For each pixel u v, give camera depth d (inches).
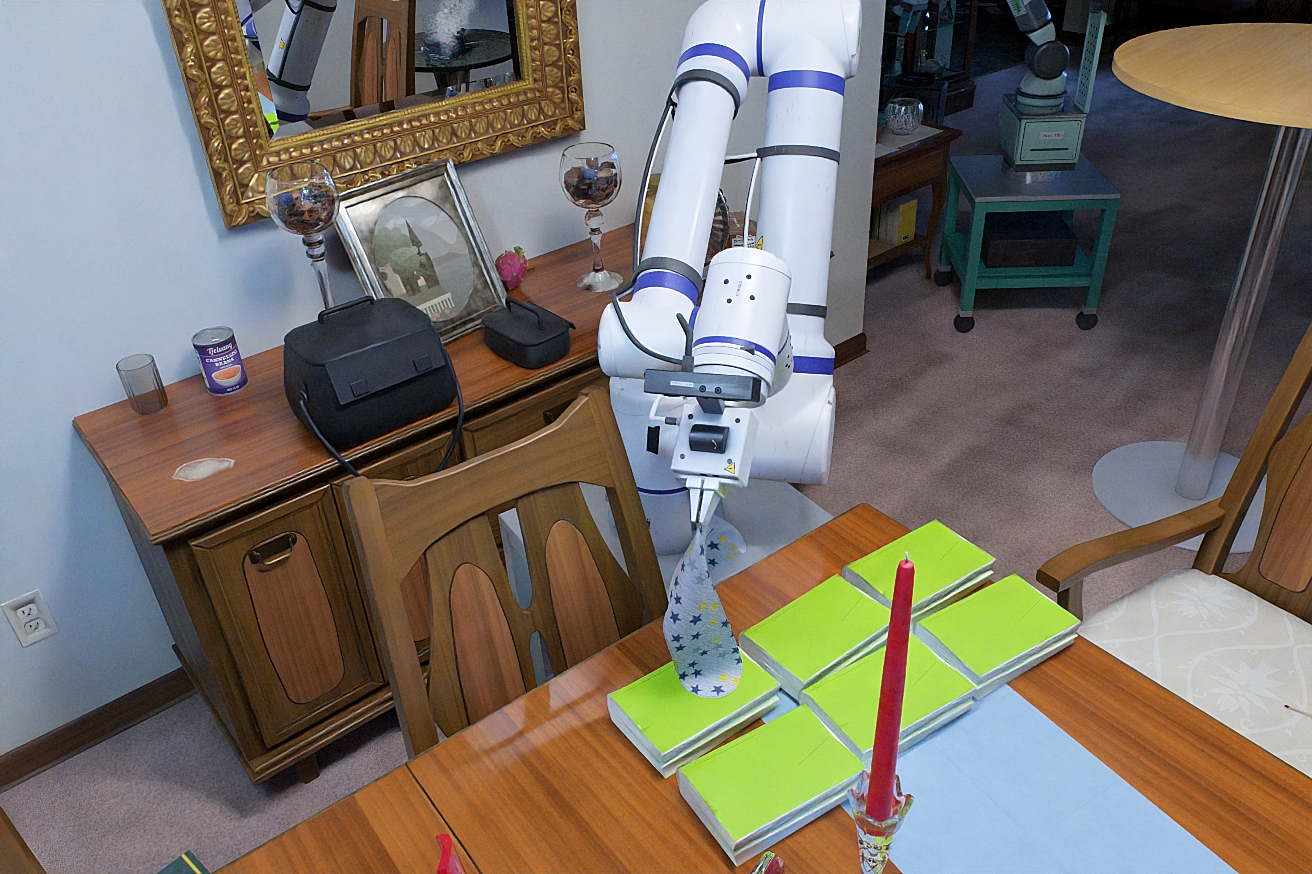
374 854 44.70
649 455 63.49
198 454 71.25
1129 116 220.69
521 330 79.07
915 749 48.13
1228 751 47.30
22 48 65.35
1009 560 102.35
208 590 68.54
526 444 51.86
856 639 52.07
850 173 122.97
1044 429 121.59
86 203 71.26
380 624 49.07
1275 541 68.58
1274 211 91.08
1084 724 48.95
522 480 52.12
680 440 45.48
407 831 45.61
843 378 133.47
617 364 52.19
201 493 67.32
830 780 45.00
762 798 44.36
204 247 77.62
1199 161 195.61
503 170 91.79
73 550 80.43
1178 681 63.41
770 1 60.63
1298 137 87.41
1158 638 66.79
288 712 77.29
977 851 43.55
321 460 69.97
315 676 77.50
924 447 119.52
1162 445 116.99
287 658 75.14
